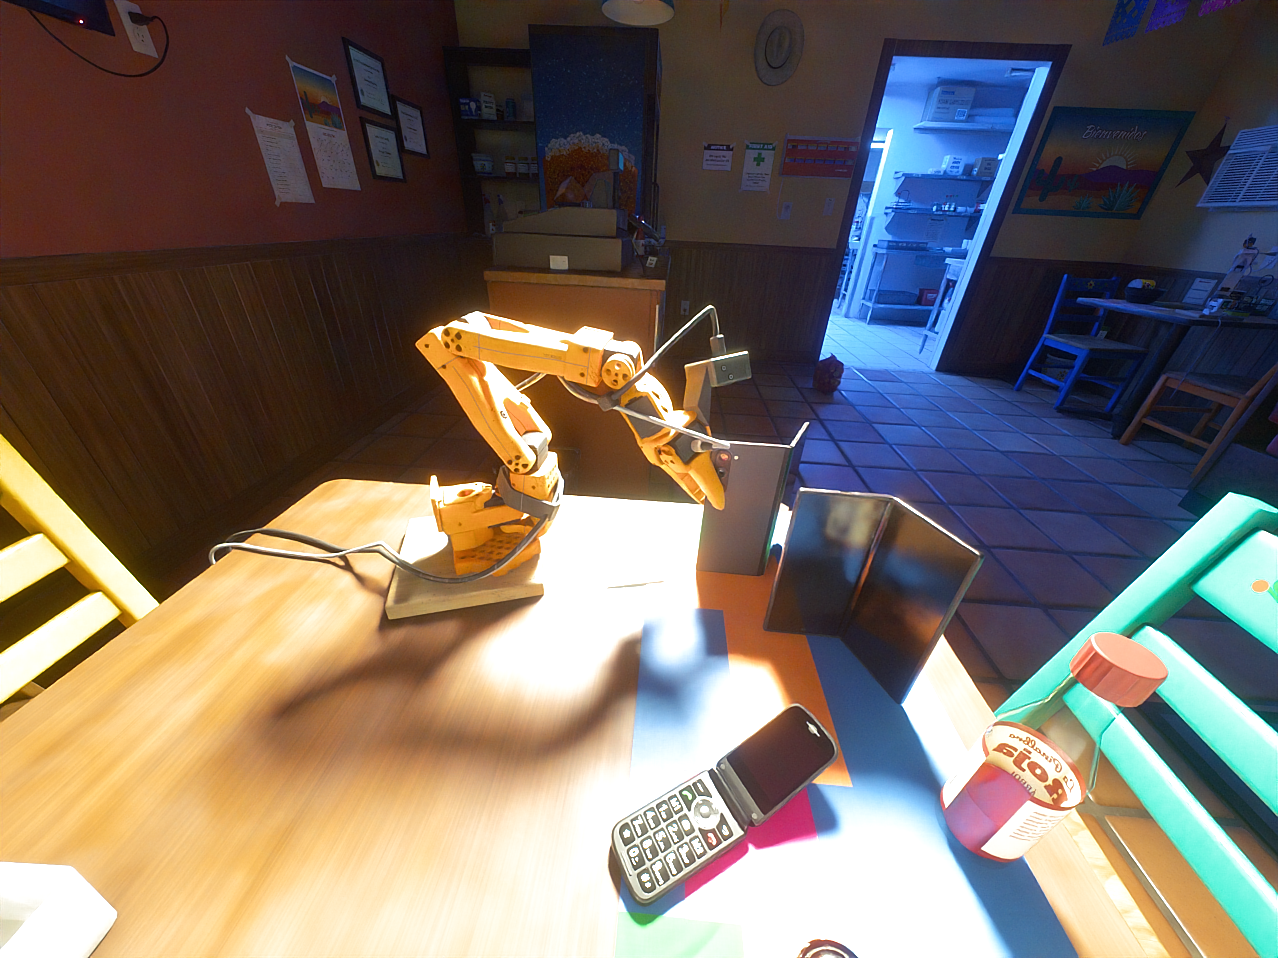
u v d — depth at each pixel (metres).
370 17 2.251
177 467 1.496
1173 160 3.197
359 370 2.348
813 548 0.371
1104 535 1.908
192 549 1.560
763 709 0.356
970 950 0.242
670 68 3.127
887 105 5.068
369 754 0.317
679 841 0.271
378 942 0.236
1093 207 3.359
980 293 3.707
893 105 5.064
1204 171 2.987
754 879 0.264
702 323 3.974
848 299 6.128
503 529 0.482
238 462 1.711
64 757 0.307
